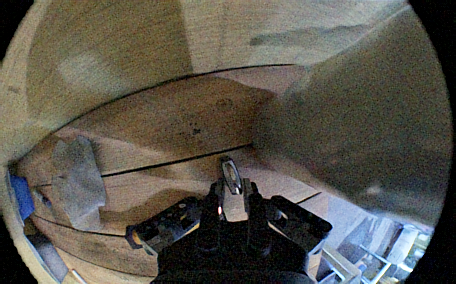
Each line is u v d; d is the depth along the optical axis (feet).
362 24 0.238
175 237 0.298
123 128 0.591
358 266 3.005
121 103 0.591
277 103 0.407
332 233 3.580
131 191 0.588
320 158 0.215
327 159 0.196
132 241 0.468
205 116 0.622
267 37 0.428
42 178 0.505
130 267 0.566
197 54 0.476
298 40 0.447
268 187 0.637
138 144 0.597
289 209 0.297
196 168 0.614
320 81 0.207
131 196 0.587
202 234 0.215
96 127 0.577
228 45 0.456
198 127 0.619
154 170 0.600
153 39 0.325
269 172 0.638
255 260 0.175
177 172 0.608
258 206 0.304
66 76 0.258
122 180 0.585
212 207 0.312
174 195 0.604
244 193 0.447
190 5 0.239
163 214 0.300
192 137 0.612
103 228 0.563
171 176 0.605
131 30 0.253
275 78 0.650
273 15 0.306
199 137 0.618
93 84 0.398
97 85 0.419
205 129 0.621
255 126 0.581
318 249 0.203
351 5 0.171
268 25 0.357
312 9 0.254
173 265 0.164
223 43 0.439
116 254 0.561
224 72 0.631
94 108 0.595
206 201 0.365
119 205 0.579
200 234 0.215
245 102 0.636
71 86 0.321
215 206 0.316
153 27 0.277
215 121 0.625
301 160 0.283
